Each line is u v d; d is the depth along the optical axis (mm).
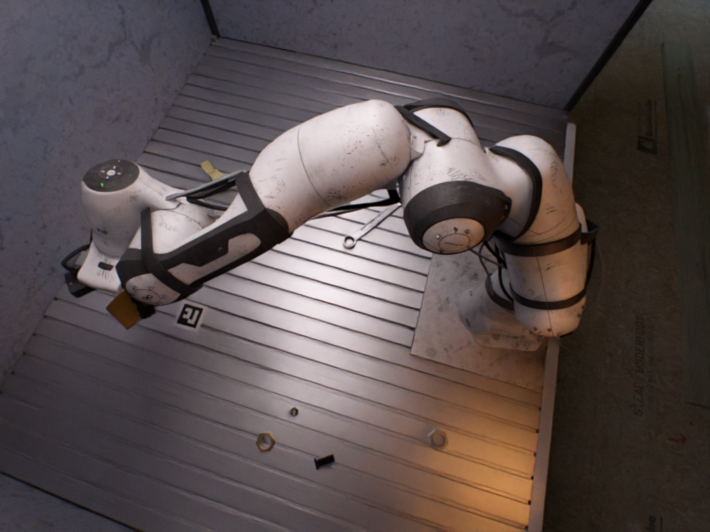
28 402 909
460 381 913
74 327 981
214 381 916
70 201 971
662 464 1561
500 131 1214
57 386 913
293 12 1210
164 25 1121
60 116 877
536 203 435
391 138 389
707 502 1504
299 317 977
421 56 1220
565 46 1051
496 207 402
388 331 961
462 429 873
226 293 1015
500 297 751
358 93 1270
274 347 948
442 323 949
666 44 2483
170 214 518
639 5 890
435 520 803
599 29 983
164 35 1133
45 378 920
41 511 741
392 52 1238
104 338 970
